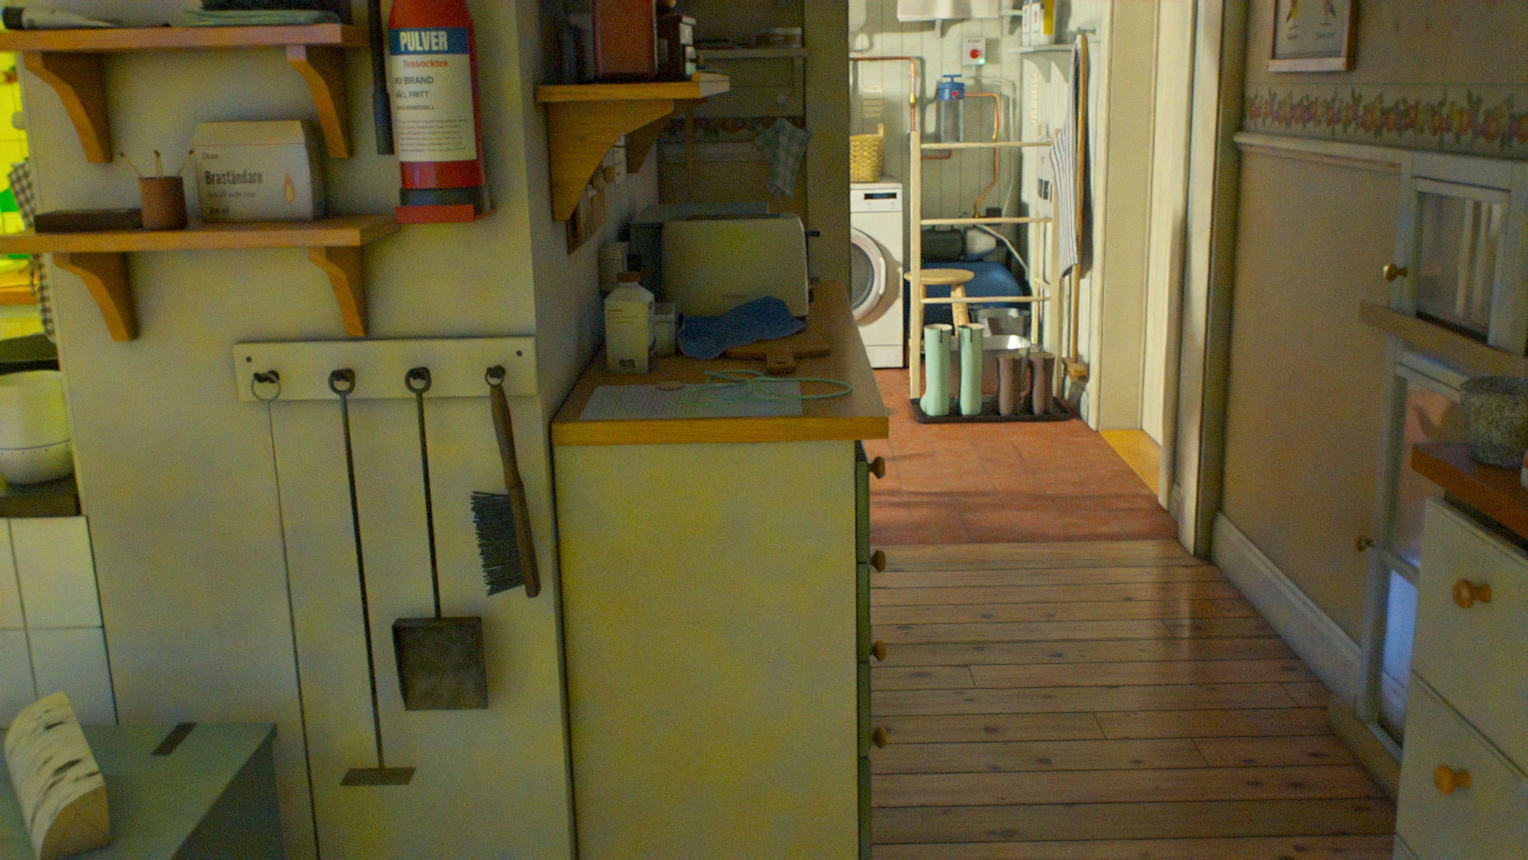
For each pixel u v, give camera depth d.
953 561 3.905
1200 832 2.487
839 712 1.951
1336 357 3.011
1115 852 2.429
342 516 1.831
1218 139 3.617
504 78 1.697
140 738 1.778
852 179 6.363
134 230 1.607
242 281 1.757
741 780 1.977
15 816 1.592
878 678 3.156
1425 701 1.736
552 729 1.904
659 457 1.863
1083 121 5.194
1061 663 3.215
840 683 1.941
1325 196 3.052
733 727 1.957
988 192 6.869
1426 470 1.684
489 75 1.696
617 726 1.957
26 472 1.863
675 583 1.906
